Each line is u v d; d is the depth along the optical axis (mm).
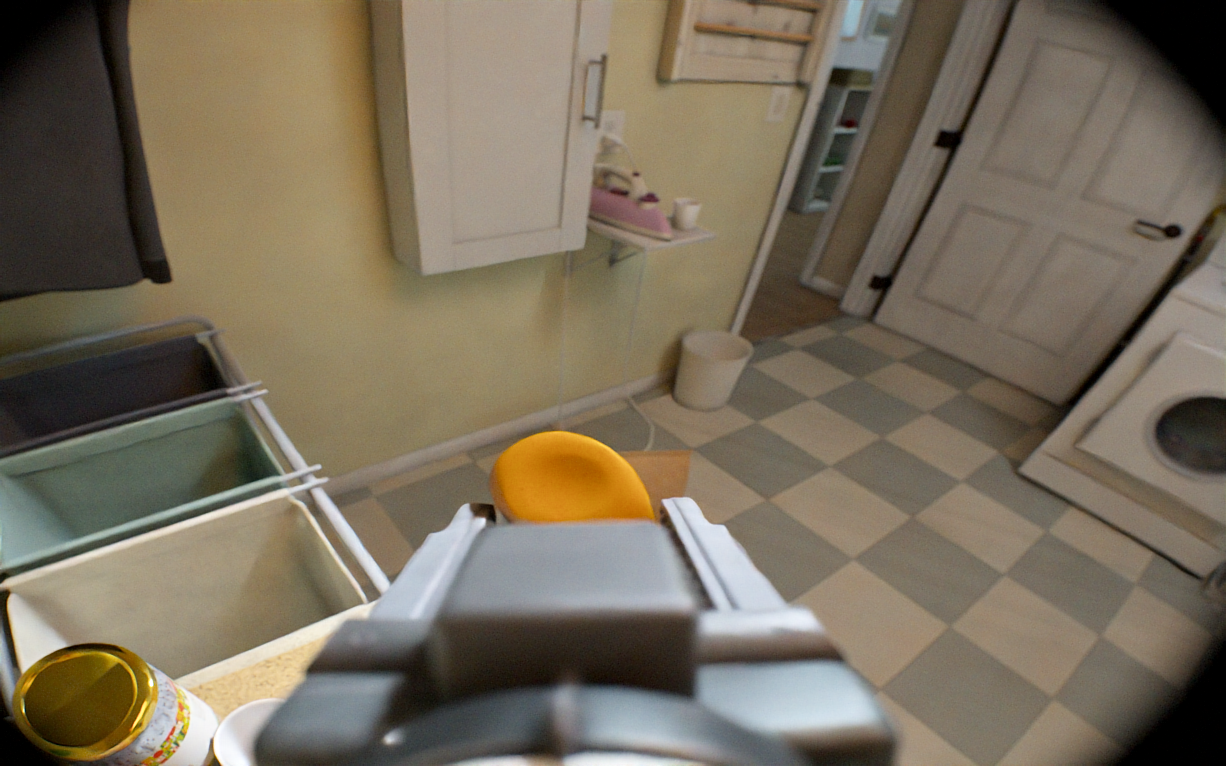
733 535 1659
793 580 1536
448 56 950
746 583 135
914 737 1171
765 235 1998
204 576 768
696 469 1886
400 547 1540
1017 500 1853
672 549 90
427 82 955
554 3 980
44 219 589
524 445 206
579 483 197
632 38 1245
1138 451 1572
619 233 1352
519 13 961
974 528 1734
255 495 766
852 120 4063
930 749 1146
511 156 1151
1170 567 1613
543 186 1241
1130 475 1649
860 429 2133
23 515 773
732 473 1882
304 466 818
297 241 1149
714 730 60
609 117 1353
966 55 2047
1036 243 2170
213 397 923
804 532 1686
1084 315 2140
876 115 2549
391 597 132
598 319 1825
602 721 58
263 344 1255
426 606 129
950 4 2086
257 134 976
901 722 1202
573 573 80
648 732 57
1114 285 2019
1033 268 2218
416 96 962
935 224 2449
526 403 1902
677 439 2010
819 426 2131
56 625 656
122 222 632
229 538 753
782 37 1427
